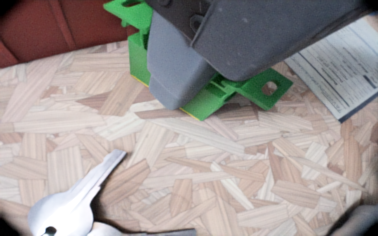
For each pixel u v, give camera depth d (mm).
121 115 95
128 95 100
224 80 62
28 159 77
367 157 121
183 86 53
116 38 108
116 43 111
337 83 142
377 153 125
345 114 130
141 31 65
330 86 138
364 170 116
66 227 65
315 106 127
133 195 81
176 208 83
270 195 95
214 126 104
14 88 87
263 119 113
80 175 80
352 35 184
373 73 163
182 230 78
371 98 146
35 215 65
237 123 108
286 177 101
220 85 66
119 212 77
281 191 97
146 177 86
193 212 84
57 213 67
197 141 98
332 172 109
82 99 93
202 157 95
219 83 66
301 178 103
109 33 102
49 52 95
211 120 105
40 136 82
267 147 106
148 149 91
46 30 81
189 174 91
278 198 95
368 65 167
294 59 141
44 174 76
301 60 142
